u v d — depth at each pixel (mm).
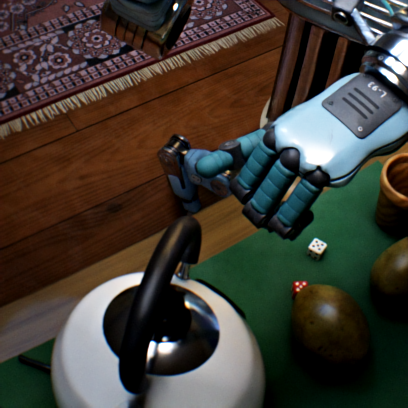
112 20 768
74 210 1585
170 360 429
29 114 1804
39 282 1408
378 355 633
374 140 391
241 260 706
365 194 802
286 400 583
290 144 380
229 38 2185
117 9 736
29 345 581
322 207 779
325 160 373
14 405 526
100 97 1899
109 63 2007
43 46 2021
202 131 1861
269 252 720
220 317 480
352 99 401
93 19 2157
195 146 1814
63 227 1540
